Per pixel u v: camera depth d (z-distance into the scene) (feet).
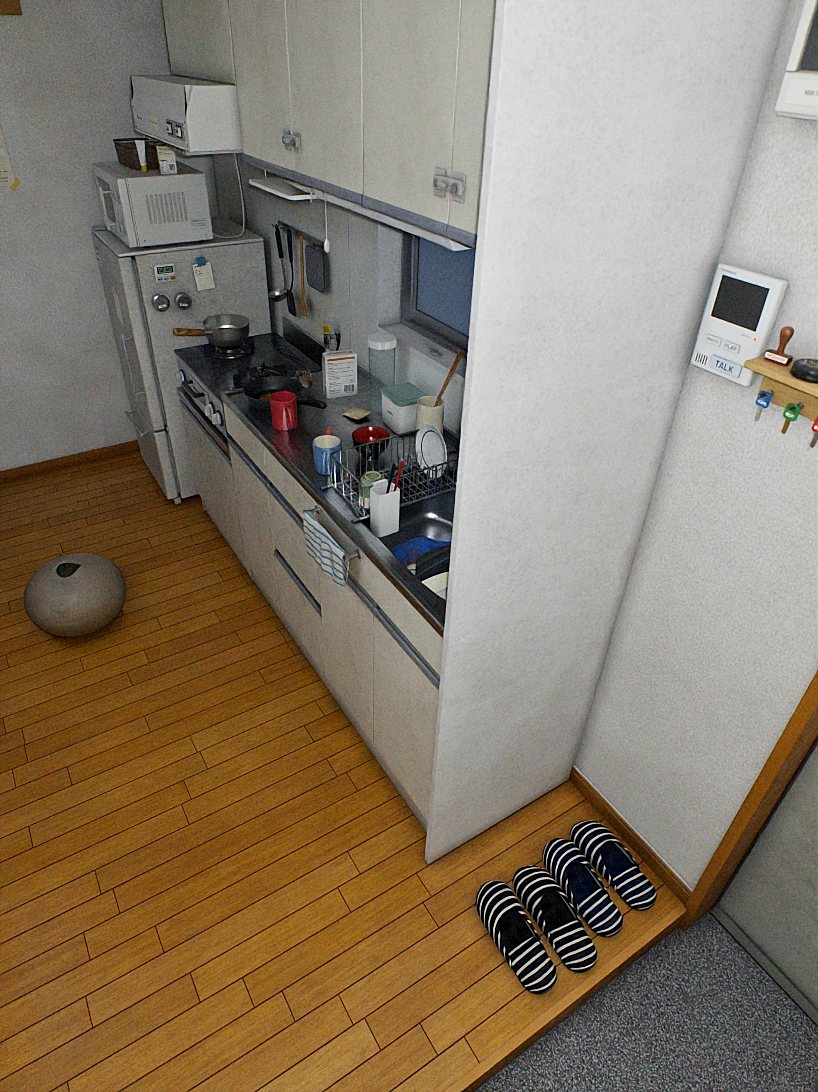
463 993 5.357
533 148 2.924
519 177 2.962
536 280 3.315
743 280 3.798
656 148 3.287
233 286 9.449
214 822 6.469
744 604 4.536
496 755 5.781
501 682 5.176
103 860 6.134
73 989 5.289
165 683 7.833
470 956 5.579
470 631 4.591
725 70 3.264
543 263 3.284
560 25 2.696
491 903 5.760
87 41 8.842
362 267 7.471
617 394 4.117
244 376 8.222
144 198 8.328
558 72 2.799
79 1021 5.116
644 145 3.238
